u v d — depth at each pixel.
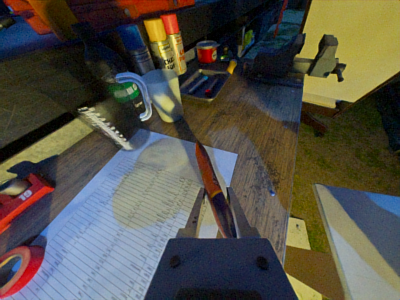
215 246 0.080
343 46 0.625
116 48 0.362
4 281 0.178
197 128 0.348
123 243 0.198
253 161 0.273
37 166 0.296
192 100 0.425
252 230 0.098
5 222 0.219
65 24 0.285
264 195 0.228
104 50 0.274
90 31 0.251
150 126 0.367
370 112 1.430
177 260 0.071
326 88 0.806
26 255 0.182
